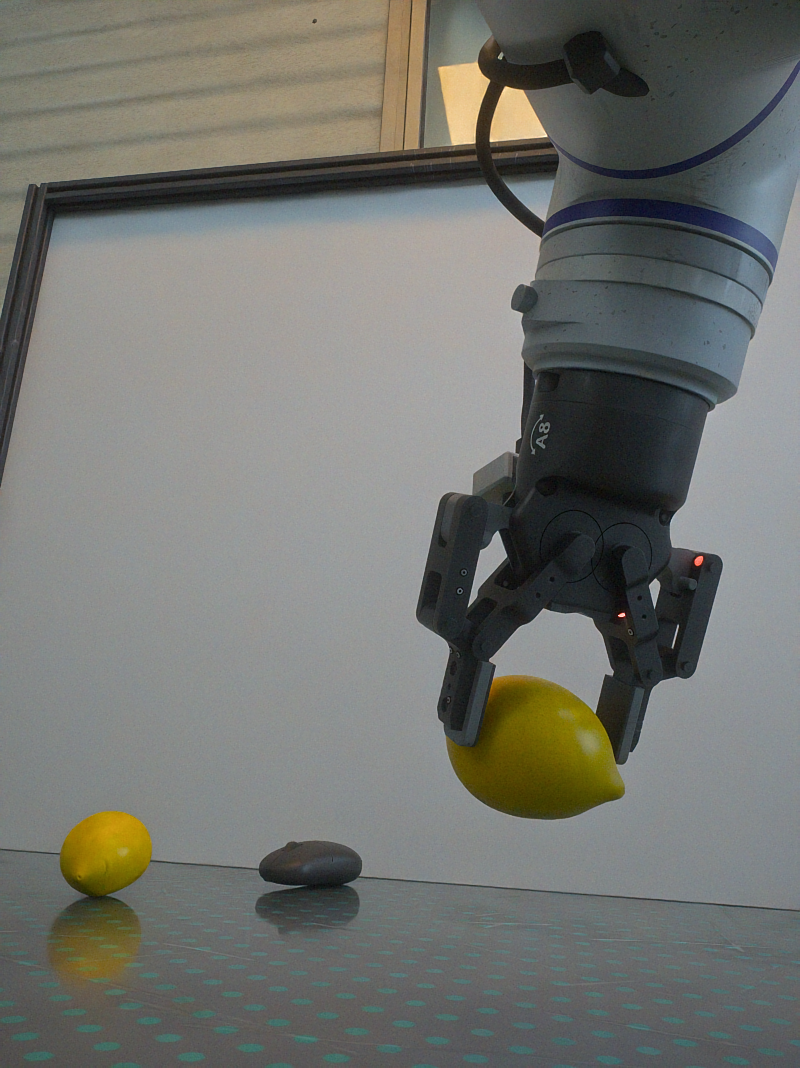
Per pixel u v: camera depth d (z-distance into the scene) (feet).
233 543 3.148
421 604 1.127
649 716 2.696
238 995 1.253
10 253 4.906
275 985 1.321
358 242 3.448
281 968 1.434
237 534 3.156
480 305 3.256
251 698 2.957
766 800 2.563
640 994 1.383
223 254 3.556
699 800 2.597
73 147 5.055
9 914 1.785
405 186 3.488
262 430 3.268
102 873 2.000
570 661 2.793
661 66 0.769
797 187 3.157
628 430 1.049
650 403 1.048
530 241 3.300
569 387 1.085
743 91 0.847
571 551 1.097
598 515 1.138
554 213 1.118
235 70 4.950
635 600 1.153
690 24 0.723
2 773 3.044
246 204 3.613
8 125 5.248
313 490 3.152
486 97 1.144
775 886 2.491
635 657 1.186
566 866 2.611
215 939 1.641
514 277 3.265
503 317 3.222
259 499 3.182
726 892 2.509
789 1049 1.129
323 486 3.149
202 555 3.156
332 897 2.254
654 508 1.150
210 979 1.336
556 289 1.073
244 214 3.599
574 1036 1.137
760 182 1.012
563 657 2.801
